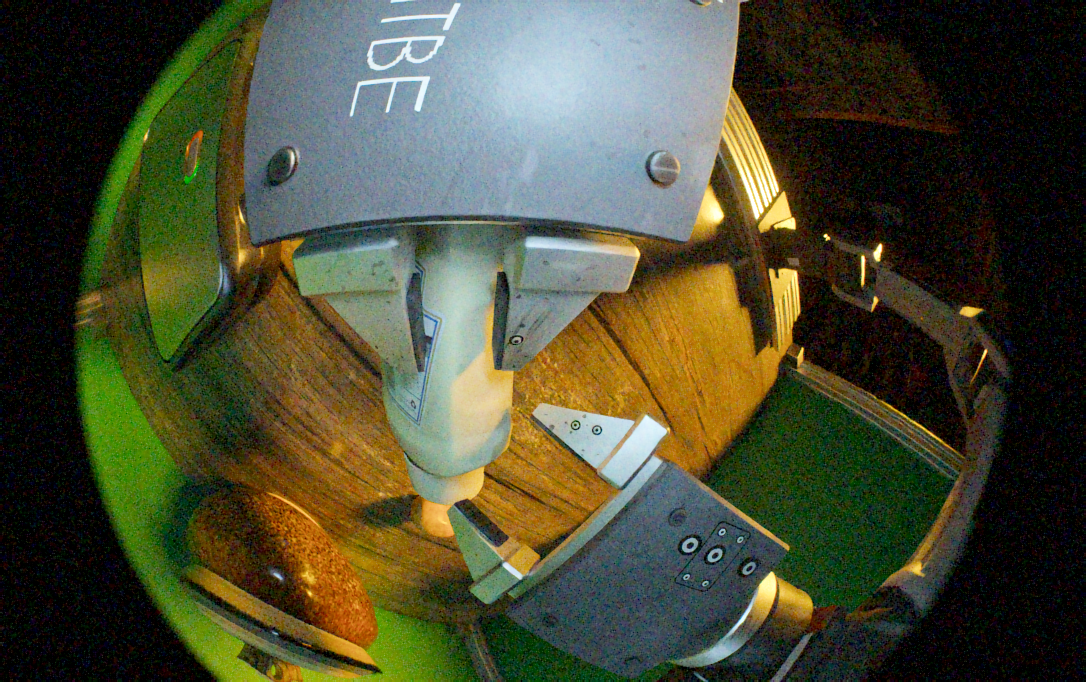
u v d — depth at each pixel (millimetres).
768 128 1261
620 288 64
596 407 295
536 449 286
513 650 342
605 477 89
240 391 151
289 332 167
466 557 93
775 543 56
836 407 348
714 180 266
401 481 243
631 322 278
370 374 206
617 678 205
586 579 71
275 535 111
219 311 81
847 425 301
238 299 94
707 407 380
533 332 75
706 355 340
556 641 63
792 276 335
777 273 306
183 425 99
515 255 56
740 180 248
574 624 65
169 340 51
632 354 291
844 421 313
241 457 158
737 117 216
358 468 222
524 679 257
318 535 172
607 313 265
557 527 346
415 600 321
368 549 254
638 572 68
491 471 275
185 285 56
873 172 1614
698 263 290
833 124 1658
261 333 154
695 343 324
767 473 394
